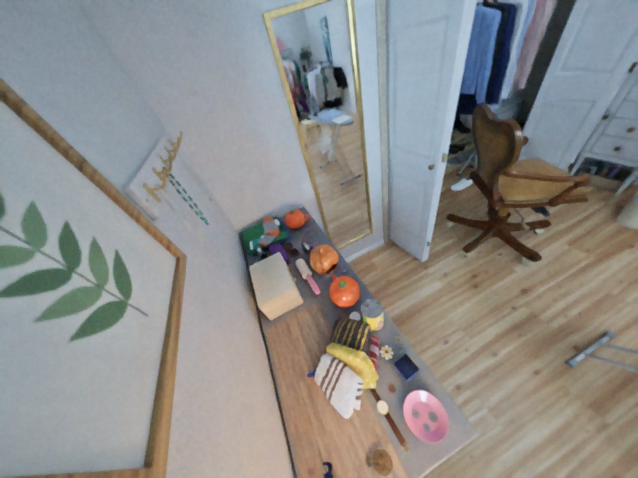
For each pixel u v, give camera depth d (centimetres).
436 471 104.8
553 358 123.9
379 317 71.1
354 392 61.5
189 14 80.4
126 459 22.2
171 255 48.8
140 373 28.1
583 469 95.1
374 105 130.1
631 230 165.8
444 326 149.7
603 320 130.7
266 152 120.4
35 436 17.1
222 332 57.2
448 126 111.6
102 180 36.9
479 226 190.2
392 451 54.8
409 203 164.3
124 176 48.2
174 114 95.1
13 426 16.3
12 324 18.9
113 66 72.7
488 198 150.1
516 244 166.9
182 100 93.5
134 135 62.9
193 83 91.8
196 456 31.8
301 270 100.9
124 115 62.9
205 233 81.1
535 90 224.0
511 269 166.9
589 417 105.2
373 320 71.4
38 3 48.2
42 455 17.0
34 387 18.3
